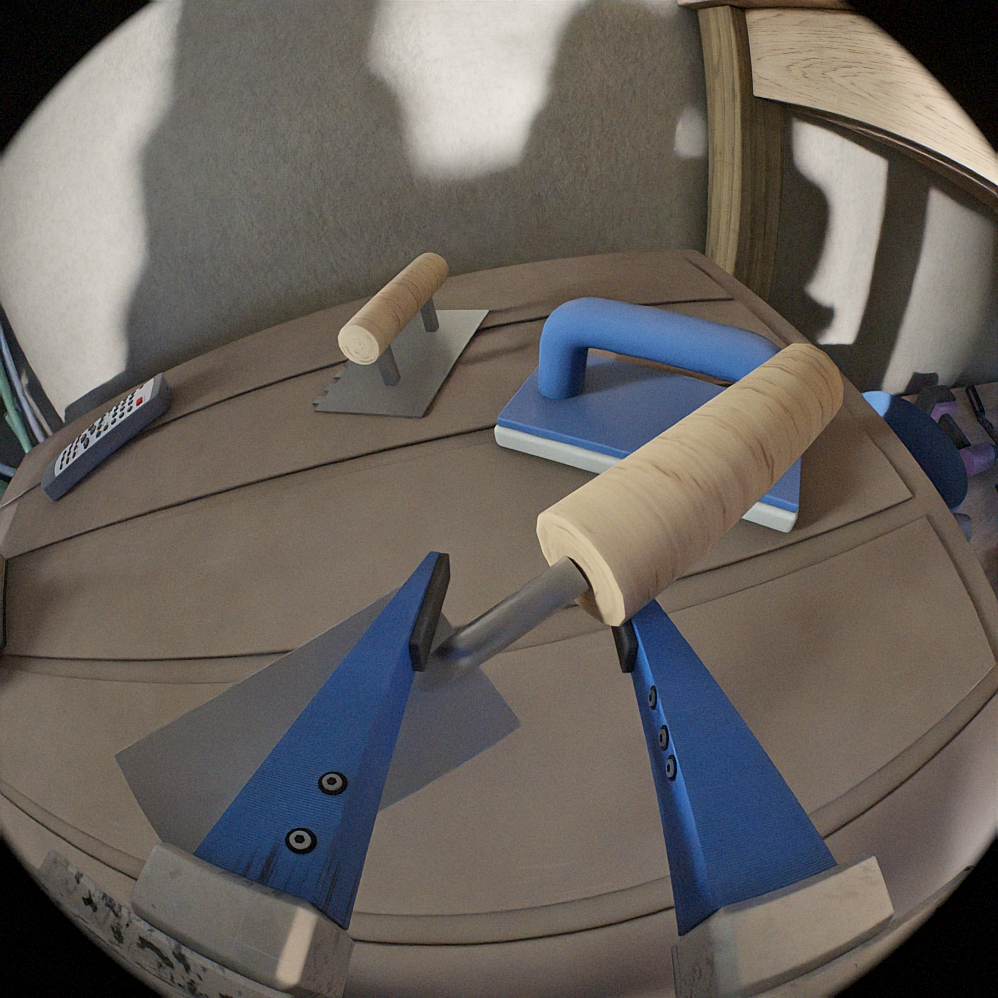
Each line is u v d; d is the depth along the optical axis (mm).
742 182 362
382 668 63
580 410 201
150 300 424
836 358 668
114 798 111
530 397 211
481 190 429
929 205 389
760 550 161
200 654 161
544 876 99
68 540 231
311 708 54
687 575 161
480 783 123
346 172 384
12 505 288
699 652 140
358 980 72
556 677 143
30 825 80
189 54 200
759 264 443
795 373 88
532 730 132
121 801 110
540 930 88
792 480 159
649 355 167
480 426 229
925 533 146
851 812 88
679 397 199
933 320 595
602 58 307
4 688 141
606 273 337
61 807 98
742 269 449
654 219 473
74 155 220
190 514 220
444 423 234
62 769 114
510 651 152
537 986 71
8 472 379
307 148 350
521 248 491
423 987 72
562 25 272
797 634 136
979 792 60
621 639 74
